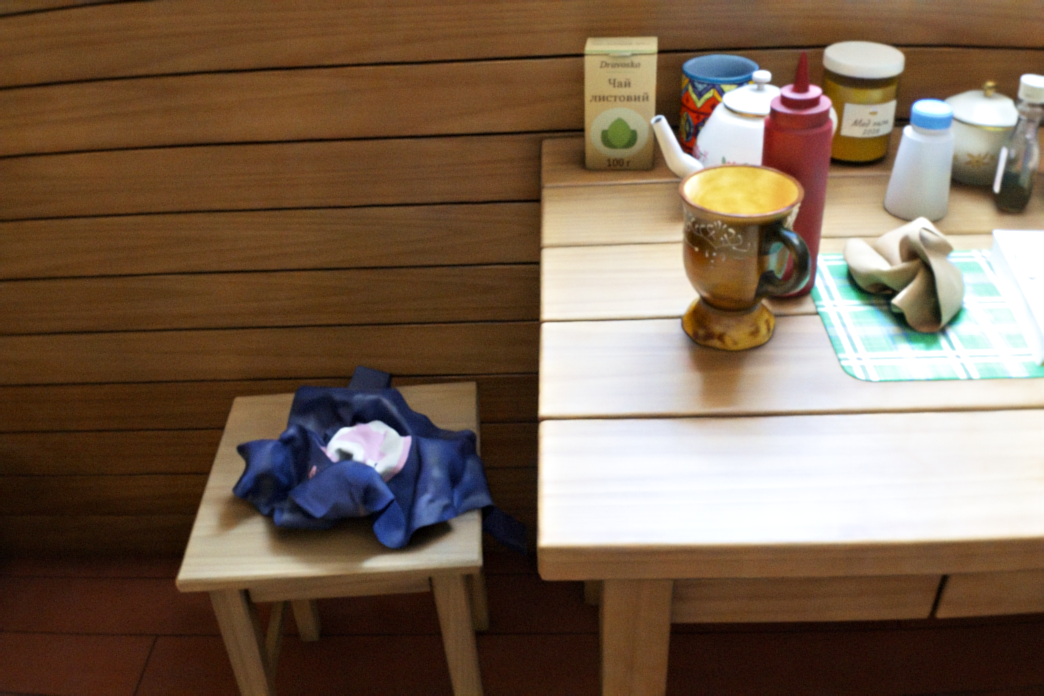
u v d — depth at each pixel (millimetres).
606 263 914
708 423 713
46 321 1373
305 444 1068
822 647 1422
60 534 1633
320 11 1102
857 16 1078
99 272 1321
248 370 1410
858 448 681
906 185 934
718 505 643
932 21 1075
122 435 1494
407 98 1159
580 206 1014
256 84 1156
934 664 1381
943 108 898
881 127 1024
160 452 1512
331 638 1491
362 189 1232
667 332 813
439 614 1075
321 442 1070
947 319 781
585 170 1086
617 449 695
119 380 1431
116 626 1533
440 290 1316
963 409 713
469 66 1133
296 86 1155
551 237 962
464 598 1059
